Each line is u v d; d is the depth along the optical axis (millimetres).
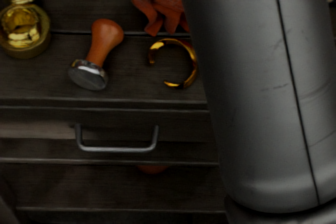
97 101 779
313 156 363
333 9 849
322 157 366
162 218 1593
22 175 1339
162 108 795
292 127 353
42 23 789
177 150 1065
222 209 1322
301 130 354
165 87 787
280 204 376
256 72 337
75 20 827
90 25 824
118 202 1320
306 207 375
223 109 364
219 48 339
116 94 780
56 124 842
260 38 327
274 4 319
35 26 772
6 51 790
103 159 1053
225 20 327
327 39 347
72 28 821
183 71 798
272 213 391
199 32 345
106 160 1052
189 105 786
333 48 357
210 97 372
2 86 779
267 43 328
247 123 357
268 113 349
